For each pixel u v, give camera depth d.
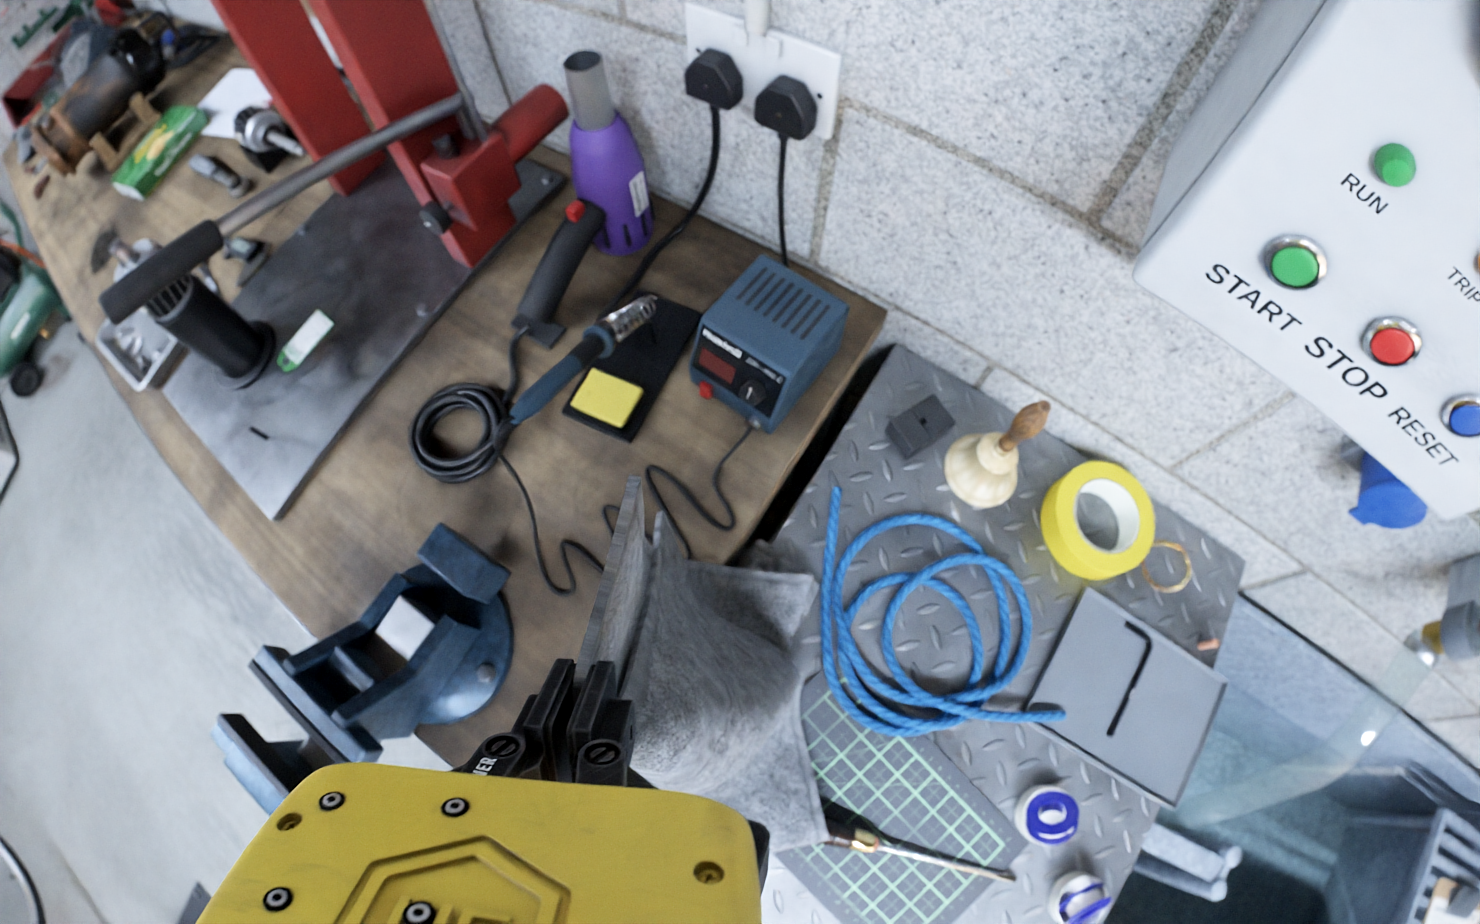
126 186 0.703
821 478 0.642
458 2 0.570
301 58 0.522
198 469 0.573
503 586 0.545
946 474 0.643
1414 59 0.119
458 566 0.473
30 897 0.728
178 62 0.866
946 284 0.580
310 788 0.101
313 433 0.579
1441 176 0.140
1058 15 0.309
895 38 0.387
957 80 0.391
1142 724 0.553
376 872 0.084
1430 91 0.122
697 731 0.275
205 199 0.722
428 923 0.076
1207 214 0.230
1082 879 0.502
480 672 0.495
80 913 0.968
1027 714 0.542
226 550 1.422
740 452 0.596
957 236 0.521
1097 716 0.557
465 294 0.654
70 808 1.094
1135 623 0.589
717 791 0.505
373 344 0.617
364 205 0.689
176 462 0.575
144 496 1.463
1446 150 0.132
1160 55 0.291
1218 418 0.494
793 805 0.496
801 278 0.565
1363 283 0.199
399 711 0.436
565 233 0.587
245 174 0.736
